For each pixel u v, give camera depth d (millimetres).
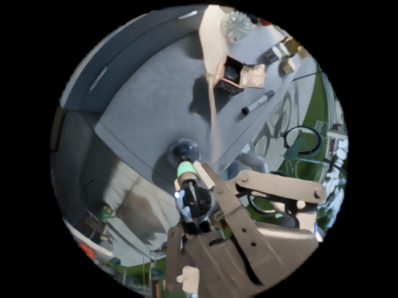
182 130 165
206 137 179
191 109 157
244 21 52
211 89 153
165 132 159
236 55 135
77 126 515
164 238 1301
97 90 70
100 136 126
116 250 1258
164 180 184
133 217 1025
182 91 144
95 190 777
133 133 145
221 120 175
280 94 189
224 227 1270
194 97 152
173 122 157
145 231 1157
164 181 185
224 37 113
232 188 60
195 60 128
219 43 119
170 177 186
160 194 1007
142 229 1130
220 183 63
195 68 134
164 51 108
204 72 140
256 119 192
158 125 153
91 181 704
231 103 169
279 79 173
